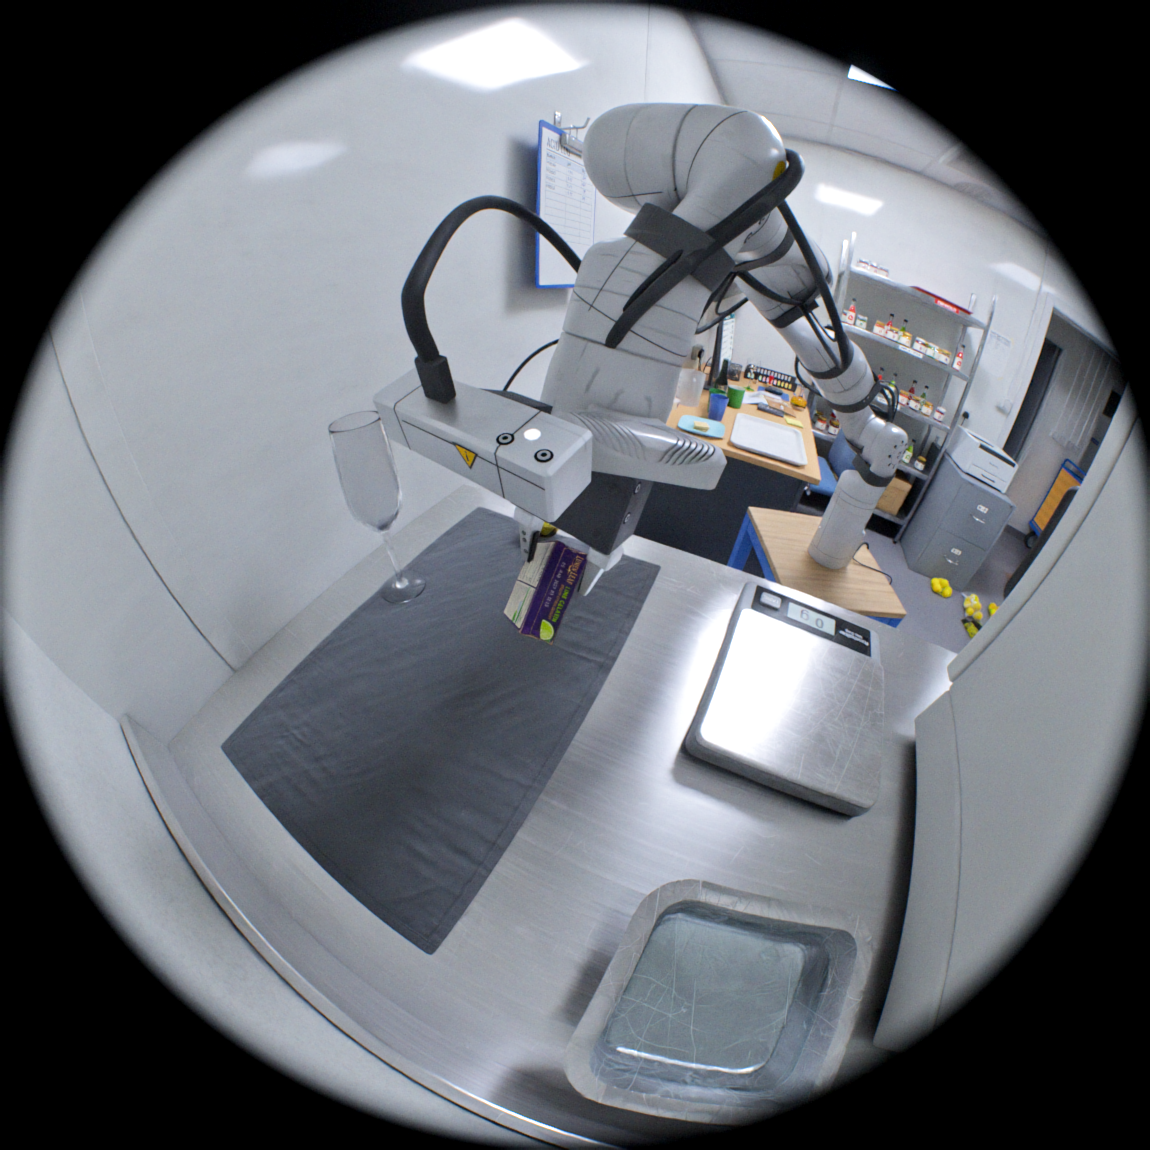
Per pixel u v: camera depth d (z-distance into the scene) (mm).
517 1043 138
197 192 118
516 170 406
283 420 321
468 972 179
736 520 1387
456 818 269
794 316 354
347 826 250
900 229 1231
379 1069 79
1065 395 1523
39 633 122
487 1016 153
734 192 110
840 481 661
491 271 490
